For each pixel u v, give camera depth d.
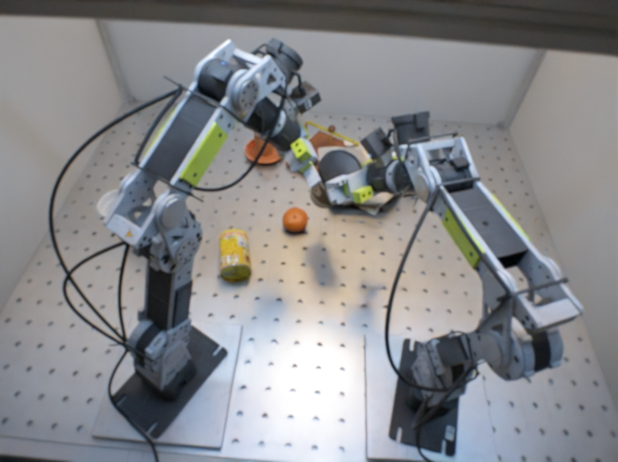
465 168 0.576
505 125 1.415
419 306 0.971
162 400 0.785
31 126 0.971
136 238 0.506
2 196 0.894
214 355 0.847
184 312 0.675
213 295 0.972
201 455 0.754
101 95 1.278
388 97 1.380
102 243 1.046
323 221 1.124
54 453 0.743
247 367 0.862
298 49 1.265
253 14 0.130
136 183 0.538
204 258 1.043
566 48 0.132
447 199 0.533
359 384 0.849
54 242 0.598
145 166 0.532
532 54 1.232
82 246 1.037
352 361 0.880
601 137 0.941
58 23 1.037
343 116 1.430
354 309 0.959
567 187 1.064
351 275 1.018
